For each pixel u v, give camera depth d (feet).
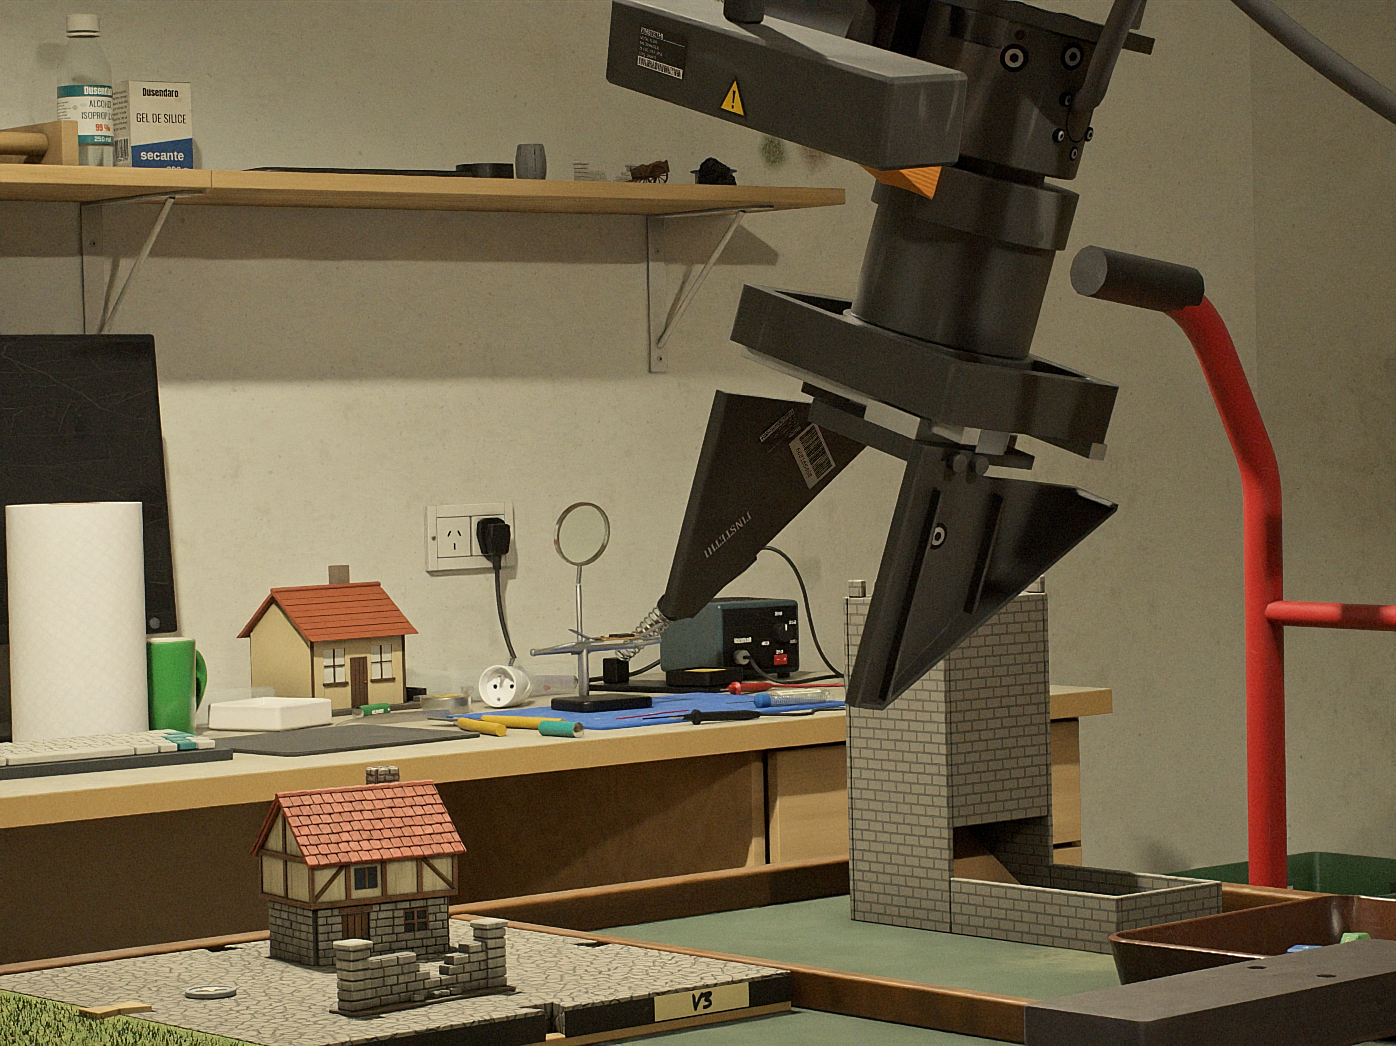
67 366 11.577
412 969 5.631
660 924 6.927
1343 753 15.641
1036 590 6.875
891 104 3.189
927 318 3.511
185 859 12.380
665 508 13.753
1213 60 15.746
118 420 11.692
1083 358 15.228
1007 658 6.800
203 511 12.420
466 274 13.141
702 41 3.373
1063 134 3.497
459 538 13.089
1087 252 7.262
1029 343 3.575
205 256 12.421
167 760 10.406
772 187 13.073
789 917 6.979
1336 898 6.257
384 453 12.910
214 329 12.446
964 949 6.506
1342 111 15.515
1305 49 3.215
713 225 13.902
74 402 11.583
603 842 12.120
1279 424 15.851
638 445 13.666
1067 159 3.518
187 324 12.376
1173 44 15.580
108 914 12.185
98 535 10.684
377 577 12.892
